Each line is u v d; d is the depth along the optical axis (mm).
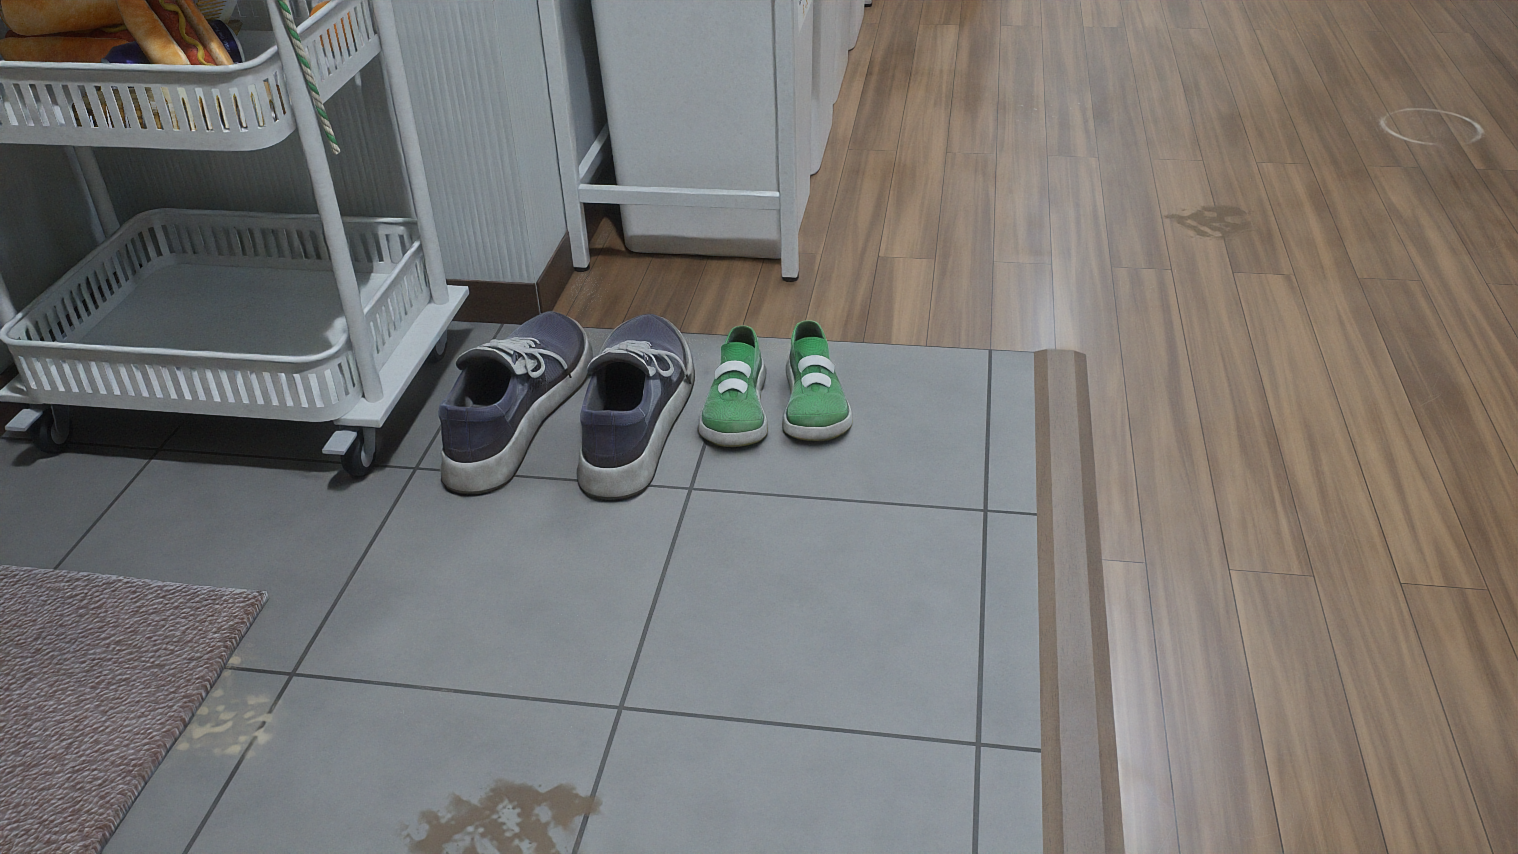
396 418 1488
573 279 1732
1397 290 1624
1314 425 1406
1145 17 2456
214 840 1027
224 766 1087
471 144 1512
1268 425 1410
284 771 1080
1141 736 1073
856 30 2381
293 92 1180
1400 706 1088
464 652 1183
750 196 1645
